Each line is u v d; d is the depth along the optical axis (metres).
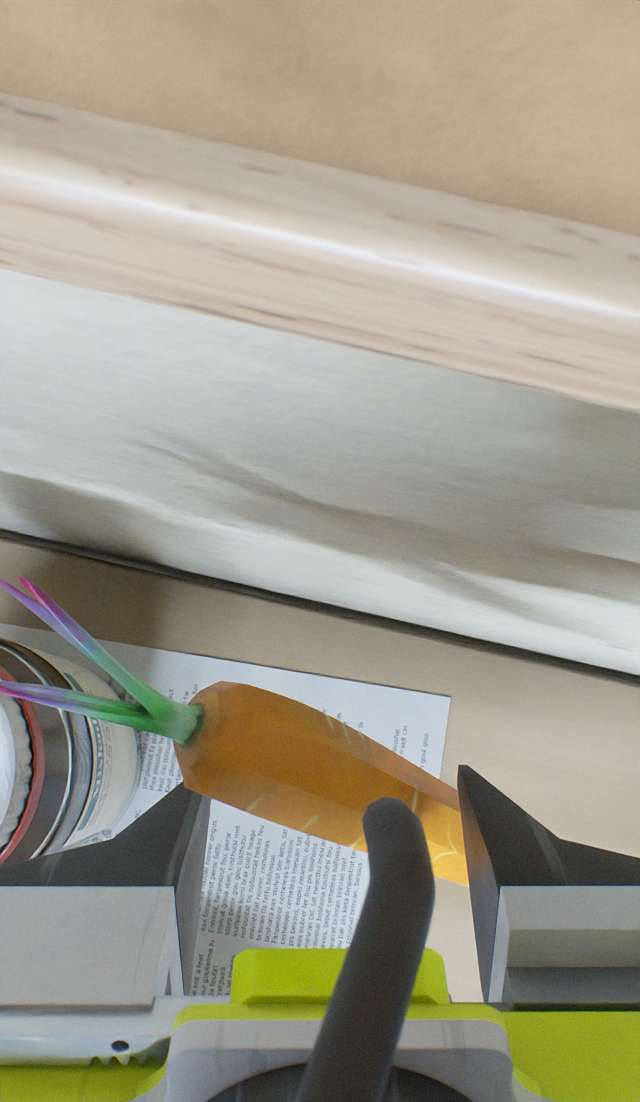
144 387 0.202
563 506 0.217
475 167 0.081
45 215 0.090
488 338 0.094
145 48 0.076
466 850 0.238
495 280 0.085
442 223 0.085
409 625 0.458
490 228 0.085
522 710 0.437
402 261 0.085
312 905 0.418
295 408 0.194
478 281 0.085
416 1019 0.153
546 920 0.184
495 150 0.079
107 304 0.164
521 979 0.184
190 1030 0.151
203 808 0.235
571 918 0.184
